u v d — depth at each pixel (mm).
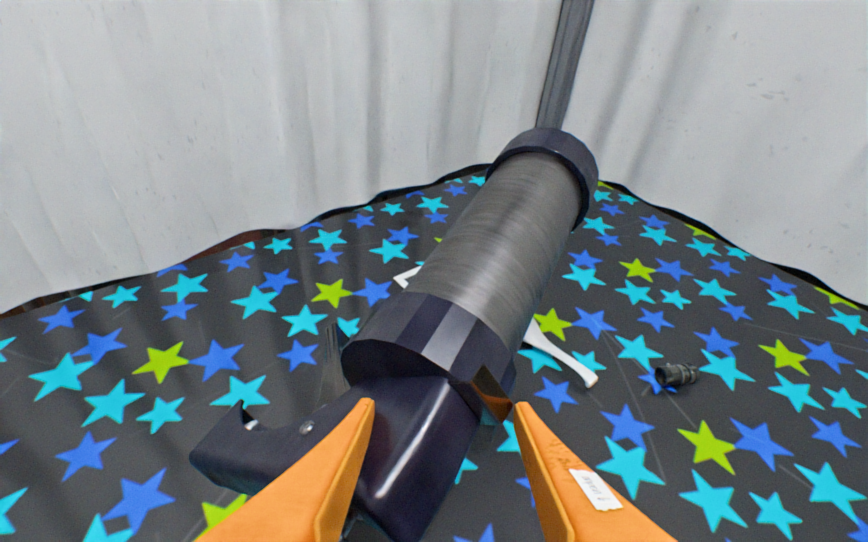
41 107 464
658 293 657
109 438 427
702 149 787
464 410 146
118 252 584
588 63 882
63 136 487
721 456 455
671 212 2408
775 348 583
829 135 629
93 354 503
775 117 688
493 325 167
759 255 748
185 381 483
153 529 368
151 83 518
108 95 488
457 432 141
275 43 565
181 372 492
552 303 624
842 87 607
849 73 598
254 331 546
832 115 622
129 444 423
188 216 624
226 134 614
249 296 594
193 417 450
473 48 795
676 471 439
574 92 924
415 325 153
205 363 503
